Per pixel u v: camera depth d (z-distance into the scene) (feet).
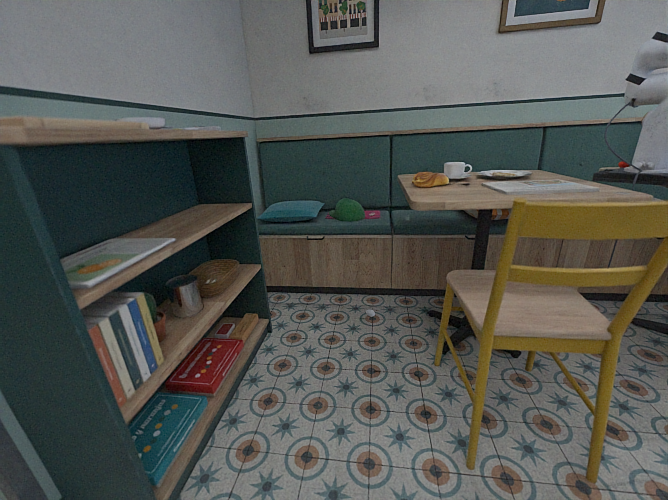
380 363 4.433
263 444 3.350
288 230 5.882
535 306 2.931
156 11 3.711
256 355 4.737
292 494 2.864
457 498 2.764
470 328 4.779
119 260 2.362
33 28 2.384
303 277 6.265
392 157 6.375
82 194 2.749
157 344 2.679
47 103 2.487
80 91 2.764
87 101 2.831
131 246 2.678
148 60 3.584
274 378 4.262
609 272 2.167
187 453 2.988
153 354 2.632
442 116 6.163
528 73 5.700
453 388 3.937
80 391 2.045
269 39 6.107
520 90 5.814
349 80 6.168
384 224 5.644
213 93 5.013
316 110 6.462
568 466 2.972
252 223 4.558
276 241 6.055
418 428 3.433
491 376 4.094
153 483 2.646
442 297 6.086
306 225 5.861
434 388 3.953
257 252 4.725
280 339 5.085
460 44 5.688
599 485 2.803
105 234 2.984
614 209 1.899
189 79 4.370
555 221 2.019
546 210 2.000
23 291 1.784
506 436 3.292
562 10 5.284
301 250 6.048
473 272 3.689
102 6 2.981
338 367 4.400
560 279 2.243
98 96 2.942
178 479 2.810
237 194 4.424
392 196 6.597
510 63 5.684
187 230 3.209
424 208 3.204
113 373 2.231
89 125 1.986
